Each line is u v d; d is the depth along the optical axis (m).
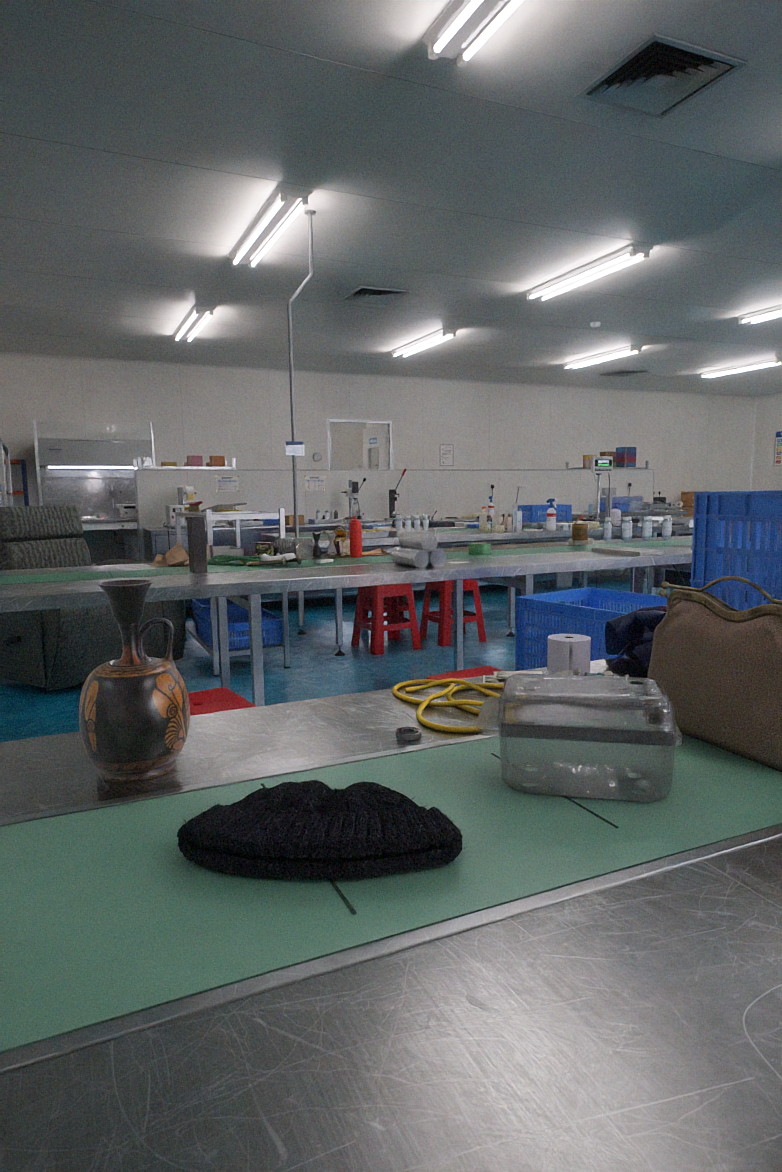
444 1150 0.325
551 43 2.804
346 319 7.116
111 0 2.535
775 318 7.398
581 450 12.071
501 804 0.678
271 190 4.095
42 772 0.776
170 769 0.771
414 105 3.227
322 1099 0.352
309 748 0.834
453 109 3.266
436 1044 0.386
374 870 0.546
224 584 2.426
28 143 3.536
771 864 0.565
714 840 0.604
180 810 0.676
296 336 7.846
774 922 0.490
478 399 11.155
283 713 0.970
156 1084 0.363
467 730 0.878
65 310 6.655
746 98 3.227
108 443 8.396
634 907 0.509
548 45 2.816
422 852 0.558
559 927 0.486
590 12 2.630
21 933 0.490
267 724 0.924
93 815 0.669
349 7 2.581
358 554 3.340
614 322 7.430
